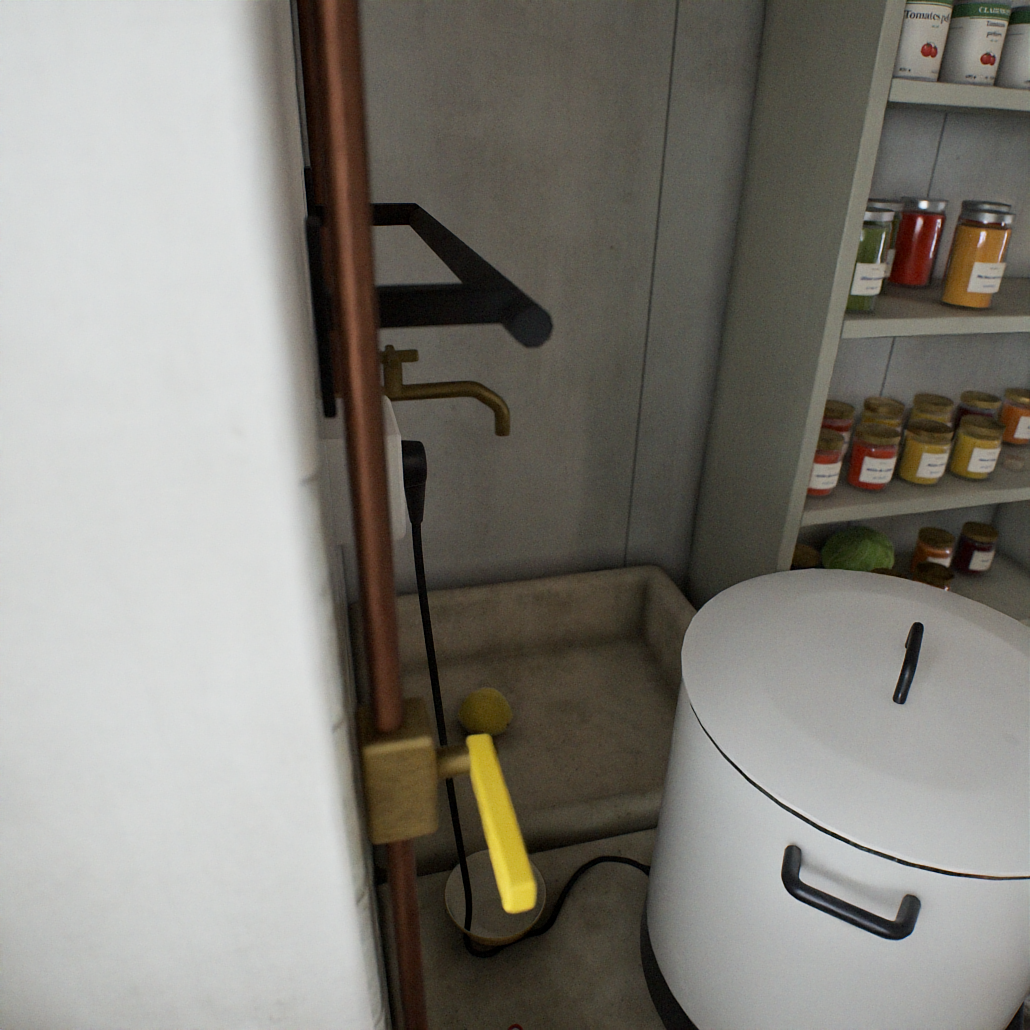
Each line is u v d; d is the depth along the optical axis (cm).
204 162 18.2
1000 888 48.4
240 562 23.4
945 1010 55.3
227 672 25.1
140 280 19.1
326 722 27.3
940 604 72.5
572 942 84.6
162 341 19.9
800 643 66.2
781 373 123.4
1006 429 155.2
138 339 19.7
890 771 53.4
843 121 102.2
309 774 28.0
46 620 22.6
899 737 56.2
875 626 68.5
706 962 65.7
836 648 65.5
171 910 29.5
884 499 131.6
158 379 20.3
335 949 33.1
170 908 29.5
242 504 22.5
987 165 138.6
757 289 127.6
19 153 17.1
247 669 25.2
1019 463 143.3
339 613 35.9
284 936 31.9
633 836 97.5
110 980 30.6
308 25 80.0
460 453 139.2
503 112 114.5
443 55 109.0
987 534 166.2
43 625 22.7
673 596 146.6
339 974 34.0
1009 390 154.5
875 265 112.1
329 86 20.6
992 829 49.5
